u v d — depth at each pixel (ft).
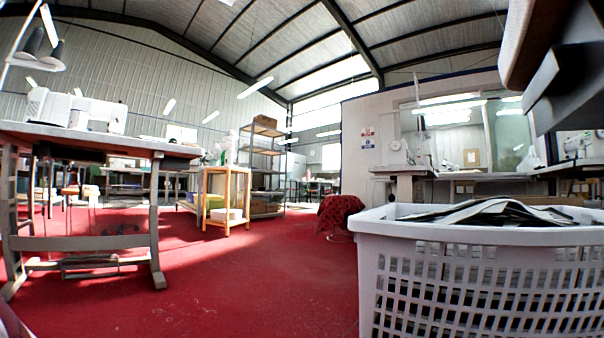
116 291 1.923
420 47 17.620
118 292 1.920
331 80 26.460
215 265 3.673
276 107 31.258
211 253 4.329
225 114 23.740
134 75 14.898
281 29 18.193
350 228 1.459
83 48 9.956
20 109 5.978
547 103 0.415
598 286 0.414
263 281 3.231
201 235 5.772
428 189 9.714
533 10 0.246
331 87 27.591
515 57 0.438
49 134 1.222
